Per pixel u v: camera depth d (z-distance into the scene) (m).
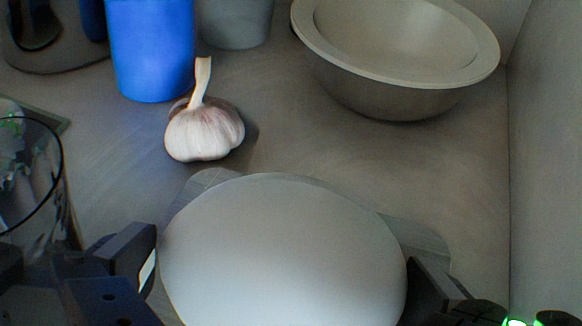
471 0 0.473
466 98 0.444
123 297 0.069
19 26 0.304
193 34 0.342
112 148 0.306
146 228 0.124
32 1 0.293
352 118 0.386
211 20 0.458
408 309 0.139
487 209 0.340
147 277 0.124
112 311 0.063
